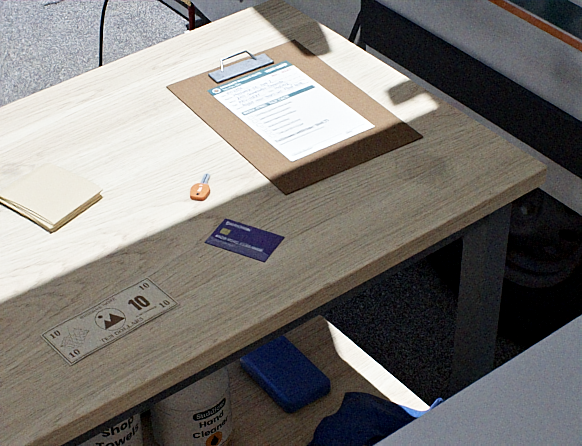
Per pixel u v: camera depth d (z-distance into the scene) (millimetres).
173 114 1860
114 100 1892
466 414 1319
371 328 2751
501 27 2170
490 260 1831
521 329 2618
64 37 3721
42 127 1842
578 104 2097
